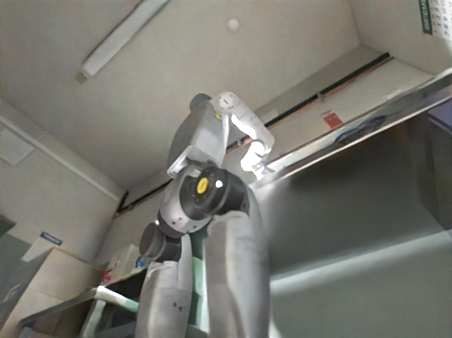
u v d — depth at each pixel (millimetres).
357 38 2069
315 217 784
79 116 2579
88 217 2651
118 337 777
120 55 2167
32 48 2128
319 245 897
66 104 2487
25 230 2084
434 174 653
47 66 2232
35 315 1158
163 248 521
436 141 554
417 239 885
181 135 712
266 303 308
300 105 1943
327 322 883
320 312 919
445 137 509
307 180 673
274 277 1075
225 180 422
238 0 1893
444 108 503
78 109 2524
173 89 2379
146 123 2636
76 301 1004
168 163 678
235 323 275
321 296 954
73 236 2416
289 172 661
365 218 788
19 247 1992
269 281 339
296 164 665
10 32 2040
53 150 2656
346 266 972
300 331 917
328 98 1854
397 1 1341
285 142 1813
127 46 2117
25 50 2139
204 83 2339
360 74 1807
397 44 1567
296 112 1923
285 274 1055
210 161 722
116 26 2014
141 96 2428
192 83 2339
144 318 426
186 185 487
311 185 686
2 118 2314
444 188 638
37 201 2275
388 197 719
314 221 799
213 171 421
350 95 1710
